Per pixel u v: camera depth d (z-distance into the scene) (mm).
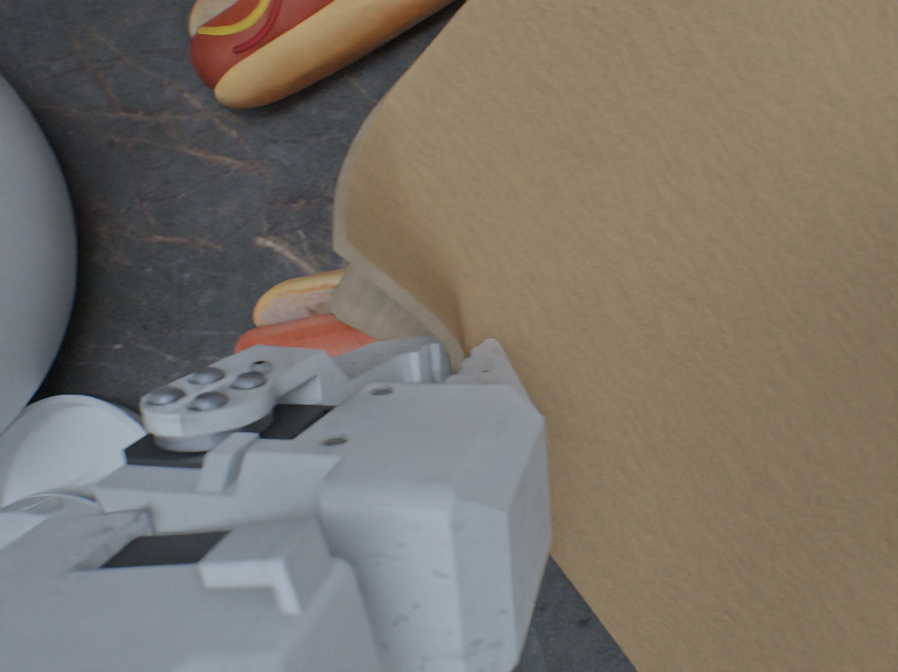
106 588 90
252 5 244
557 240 195
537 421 130
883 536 179
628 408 199
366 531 103
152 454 127
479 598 104
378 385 138
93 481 302
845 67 158
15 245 237
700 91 168
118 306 300
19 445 311
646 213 183
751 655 200
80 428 304
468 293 202
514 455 116
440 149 190
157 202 294
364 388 137
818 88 160
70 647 79
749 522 191
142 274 296
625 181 183
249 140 280
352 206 167
